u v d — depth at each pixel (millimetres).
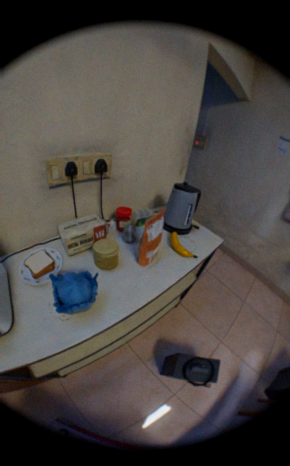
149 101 441
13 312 269
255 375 571
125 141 514
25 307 295
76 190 516
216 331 985
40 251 436
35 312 294
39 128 294
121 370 709
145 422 384
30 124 267
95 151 468
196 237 677
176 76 396
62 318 304
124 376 674
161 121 541
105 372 679
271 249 1305
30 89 189
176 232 663
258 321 1020
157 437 274
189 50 288
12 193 351
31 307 301
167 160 721
